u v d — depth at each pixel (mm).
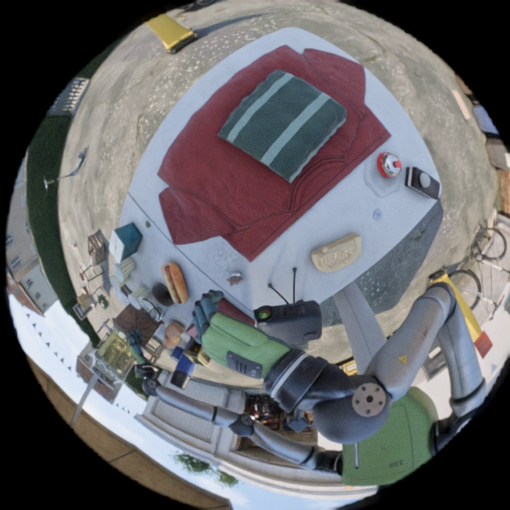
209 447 1350
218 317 140
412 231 934
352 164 247
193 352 435
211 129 226
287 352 121
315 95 159
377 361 95
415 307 150
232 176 284
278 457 1196
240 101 196
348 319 536
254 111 187
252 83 168
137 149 836
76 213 1212
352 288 652
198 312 168
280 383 95
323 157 246
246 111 189
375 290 1237
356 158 240
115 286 417
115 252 315
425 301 141
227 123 203
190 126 216
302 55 121
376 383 68
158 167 286
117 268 383
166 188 305
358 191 275
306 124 192
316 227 323
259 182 285
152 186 309
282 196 293
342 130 214
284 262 369
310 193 287
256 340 127
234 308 442
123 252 319
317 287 393
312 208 306
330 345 1680
